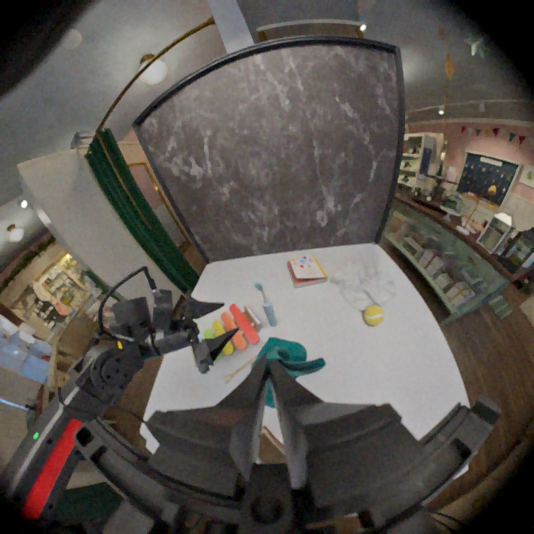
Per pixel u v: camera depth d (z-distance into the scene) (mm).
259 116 255
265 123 272
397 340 207
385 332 242
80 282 1710
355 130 213
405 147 810
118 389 69
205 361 147
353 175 332
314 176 380
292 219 532
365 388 172
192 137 315
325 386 219
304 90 163
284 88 170
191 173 425
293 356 285
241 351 362
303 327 364
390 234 1148
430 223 471
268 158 364
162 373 339
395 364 169
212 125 285
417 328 189
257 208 520
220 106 233
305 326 364
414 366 132
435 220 412
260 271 622
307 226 543
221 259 789
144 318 151
